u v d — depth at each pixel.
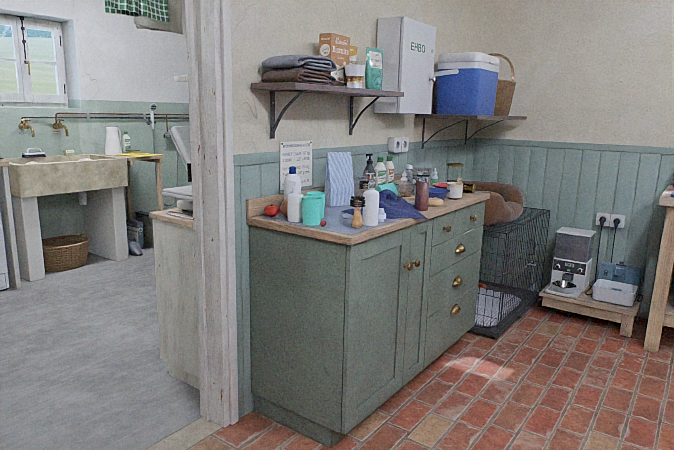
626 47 3.209
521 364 2.718
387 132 2.838
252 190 2.045
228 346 2.064
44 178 3.710
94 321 3.127
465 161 3.779
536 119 3.589
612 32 3.241
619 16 3.204
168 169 5.212
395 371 2.205
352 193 2.338
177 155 5.184
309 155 2.295
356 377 1.941
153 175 5.079
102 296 3.541
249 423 2.150
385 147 2.825
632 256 3.369
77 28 4.290
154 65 4.913
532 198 3.683
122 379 2.472
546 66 3.495
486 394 2.415
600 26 3.273
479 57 2.838
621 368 2.700
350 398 1.927
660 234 3.257
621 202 3.356
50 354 2.702
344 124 2.499
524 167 3.681
